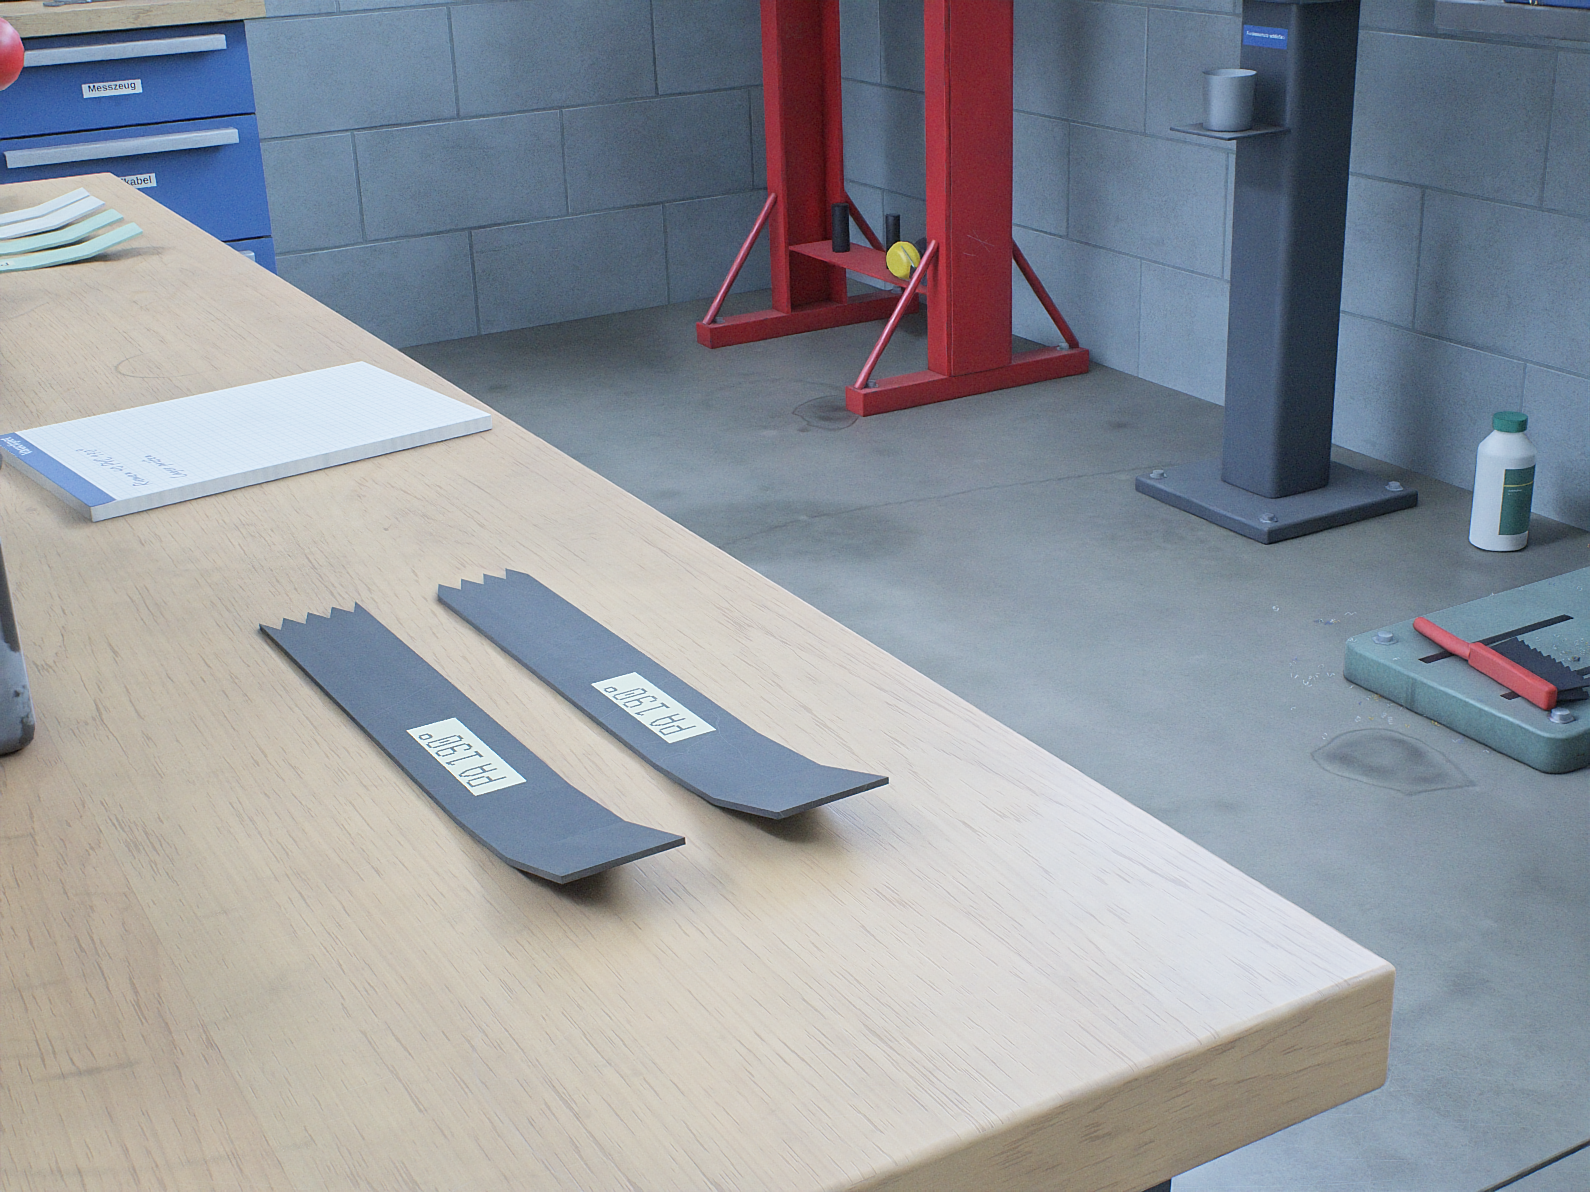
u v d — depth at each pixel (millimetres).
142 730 715
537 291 4802
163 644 789
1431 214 3437
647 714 707
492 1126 494
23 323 1302
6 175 3505
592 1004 543
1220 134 3132
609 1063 517
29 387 1154
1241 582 3132
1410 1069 1943
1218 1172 1809
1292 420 3357
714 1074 511
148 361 1200
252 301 1338
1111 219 4199
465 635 787
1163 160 4015
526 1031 532
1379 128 3499
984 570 3218
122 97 3560
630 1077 511
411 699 726
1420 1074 1935
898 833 626
